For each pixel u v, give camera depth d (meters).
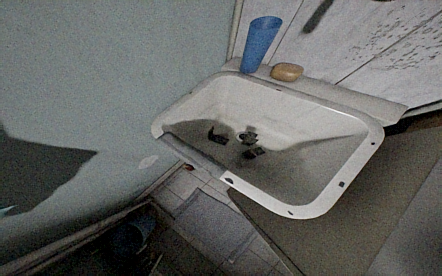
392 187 0.182
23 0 0.100
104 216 0.653
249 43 0.244
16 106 0.141
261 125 0.414
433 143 0.187
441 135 0.188
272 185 0.322
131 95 0.233
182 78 0.294
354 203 0.203
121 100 0.226
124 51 0.174
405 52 0.188
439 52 0.173
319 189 0.209
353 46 0.211
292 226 0.257
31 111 0.153
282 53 0.276
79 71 0.156
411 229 0.137
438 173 0.156
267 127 0.407
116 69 0.184
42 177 0.231
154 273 0.688
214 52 0.305
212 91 0.349
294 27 0.230
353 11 0.181
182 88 0.322
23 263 0.293
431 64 0.185
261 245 0.806
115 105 0.225
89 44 0.145
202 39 0.251
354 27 0.193
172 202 0.961
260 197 0.210
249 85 0.312
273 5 0.220
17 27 0.107
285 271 0.748
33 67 0.129
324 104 0.258
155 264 0.744
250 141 0.365
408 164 0.190
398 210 0.158
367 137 0.225
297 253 0.208
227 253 0.804
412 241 0.130
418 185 0.163
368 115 0.239
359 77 0.241
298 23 0.222
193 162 0.237
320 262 0.175
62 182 0.274
